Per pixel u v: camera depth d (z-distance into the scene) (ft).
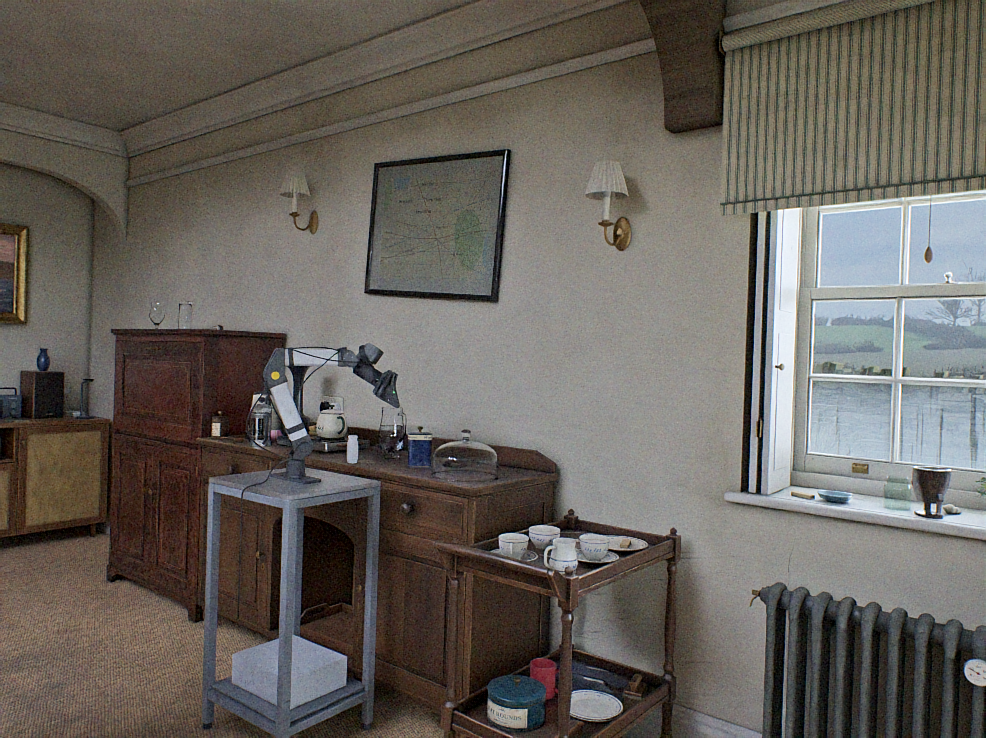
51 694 8.898
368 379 8.460
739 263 7.618
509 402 9.486
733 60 7.479
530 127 9.338
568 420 8.914
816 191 6.954
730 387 7.659
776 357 7.465
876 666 6.538
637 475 8.320
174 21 10.346
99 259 17.150
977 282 7.271
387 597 8.608
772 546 7.365
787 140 7.128
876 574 6.771
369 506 8.303
